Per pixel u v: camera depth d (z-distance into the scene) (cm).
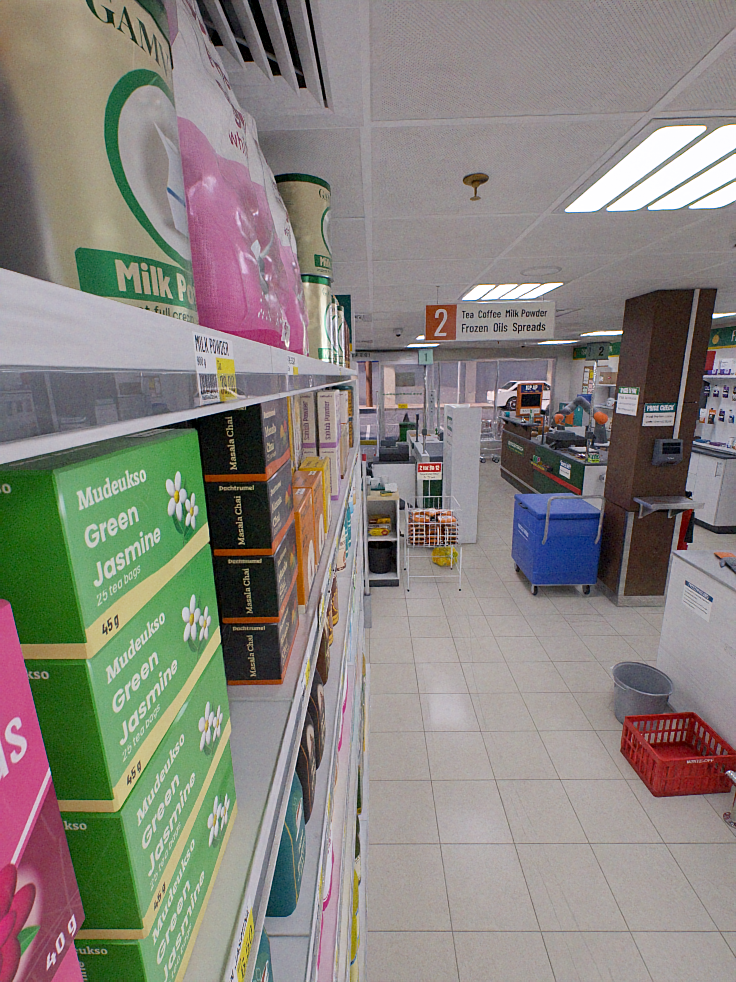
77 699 17.3
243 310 44.6
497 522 580.1
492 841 185.0
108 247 21.4
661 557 354.2
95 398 13.9
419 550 493.3
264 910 31.2
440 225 164.5
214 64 47.9
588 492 508.1
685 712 224.9
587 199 140.3
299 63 82.4
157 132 22.9
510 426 778.7
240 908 28.2
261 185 56.8
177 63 38.2
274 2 64.1
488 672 289.6
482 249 197.4
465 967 146.0
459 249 196.6
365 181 125.3
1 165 19.1
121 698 19.0
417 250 196.8
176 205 24.7
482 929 155.8
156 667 21.9
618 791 205.8
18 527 15.5
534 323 279.4
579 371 923.3
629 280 272.4
